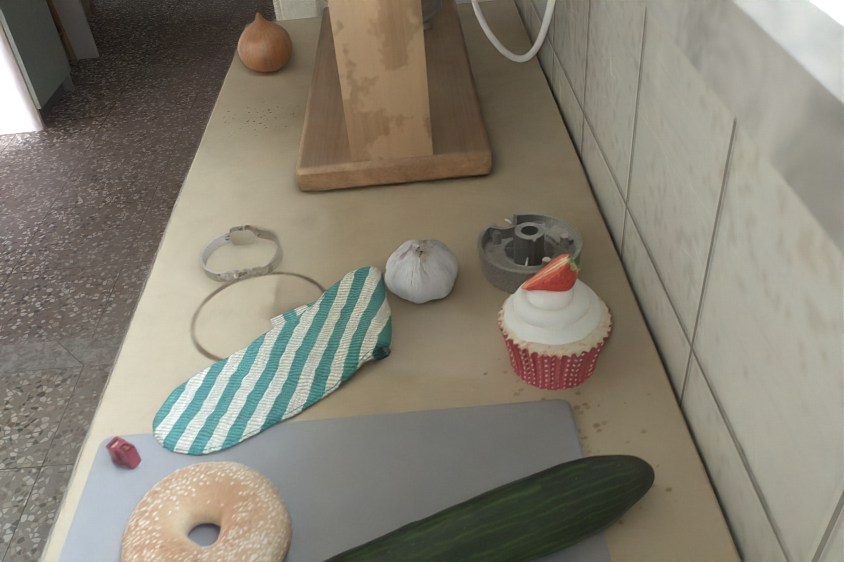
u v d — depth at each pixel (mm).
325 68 823
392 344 518
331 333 518
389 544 353
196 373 506
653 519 398
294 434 459
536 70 844
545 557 383
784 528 333
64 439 1651
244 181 704
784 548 334
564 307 449
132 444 438
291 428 463
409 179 666
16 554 1432
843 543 282
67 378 1801
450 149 663
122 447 440
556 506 365
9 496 1541
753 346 350
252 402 478
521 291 466
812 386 297
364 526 405
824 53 84
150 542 377
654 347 497
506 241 575
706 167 390
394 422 460
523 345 453
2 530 1477
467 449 440
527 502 364
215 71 3186
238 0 3896
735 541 393
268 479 434
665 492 410
